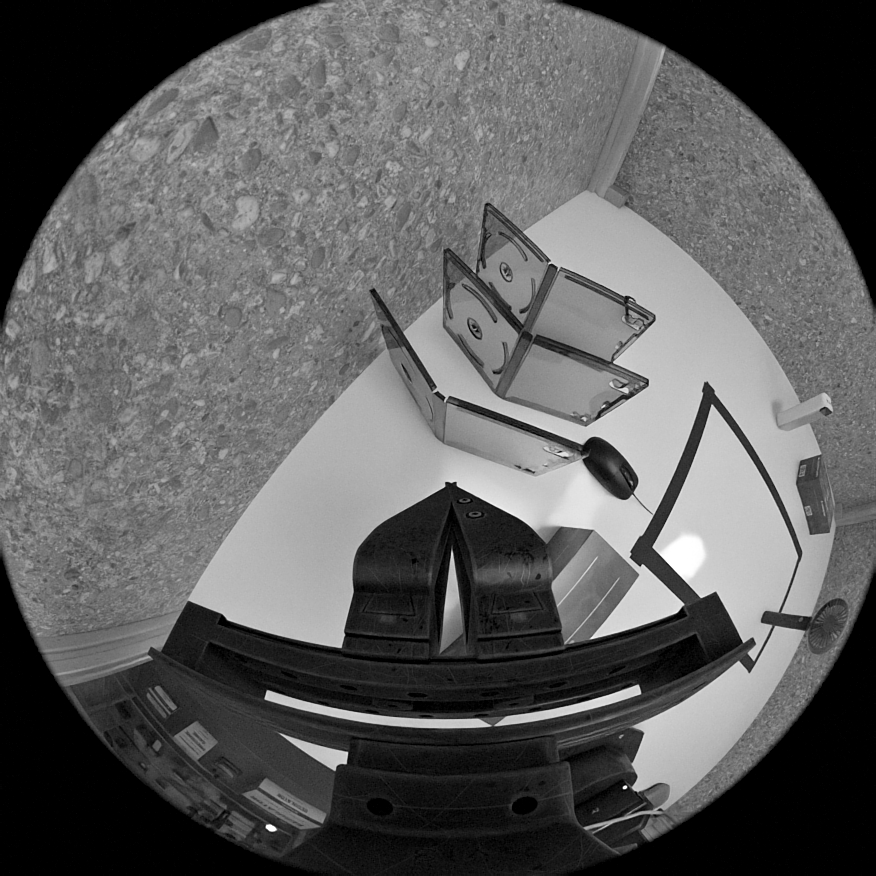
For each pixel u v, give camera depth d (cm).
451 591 28.3
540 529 29.6
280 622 27.1
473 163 19.3
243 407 20.5
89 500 9.3
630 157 31.3
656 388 33.2
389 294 26.8
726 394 33.3
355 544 29.3
